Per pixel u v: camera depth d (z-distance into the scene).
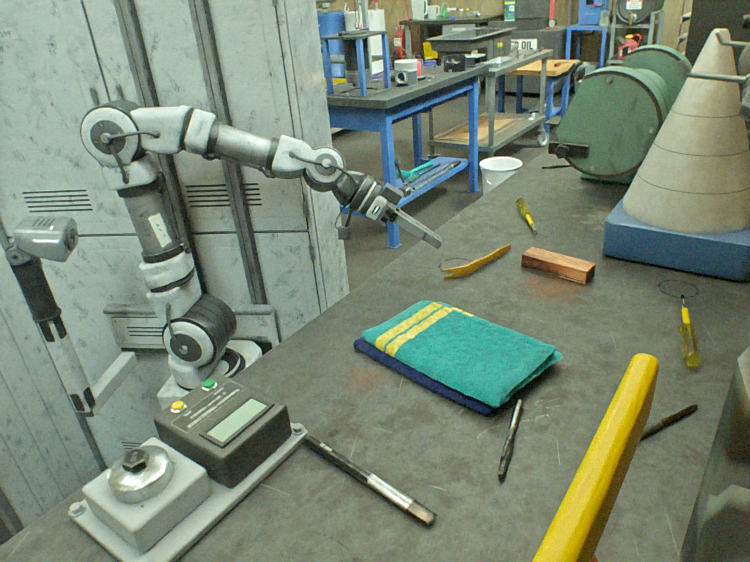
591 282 0.987
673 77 1.457
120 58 1.046
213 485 0.629
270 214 1.164
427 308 0.891
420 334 0.829
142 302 1.319
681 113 0.952
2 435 1.260
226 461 0.602
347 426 0.715
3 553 0.579
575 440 0.664
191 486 0.587
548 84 4.813
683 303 0.883
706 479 0.096
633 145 1.223
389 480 0.633
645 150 1.213
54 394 1.431
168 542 0.566
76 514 0.602
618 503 0.581
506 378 0.719
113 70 1.059
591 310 0.908
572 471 0.623
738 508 0.079
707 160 0.933
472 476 0.628
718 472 0.089
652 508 0.572
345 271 1.467
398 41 7.798
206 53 0.994
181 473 0.598
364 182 0.991
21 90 1.100
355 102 2.919
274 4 0.964
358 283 2.939
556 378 0.766
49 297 1.006
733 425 0.084
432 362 0.767
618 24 5.898
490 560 0.536
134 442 1.563
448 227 1.247
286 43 1.001
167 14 0.996
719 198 0.940
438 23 7.002
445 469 0.641
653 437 0.657
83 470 1.537
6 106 1.121
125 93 1.078
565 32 6.415
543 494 0.599
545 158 1.638
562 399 0.728
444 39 3.878
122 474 0.572
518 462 0.641
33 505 1.351
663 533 0.545
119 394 1.478
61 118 1.119
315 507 0.607
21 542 0.591
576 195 1.361
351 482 0.634
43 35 1.041
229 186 1.115
